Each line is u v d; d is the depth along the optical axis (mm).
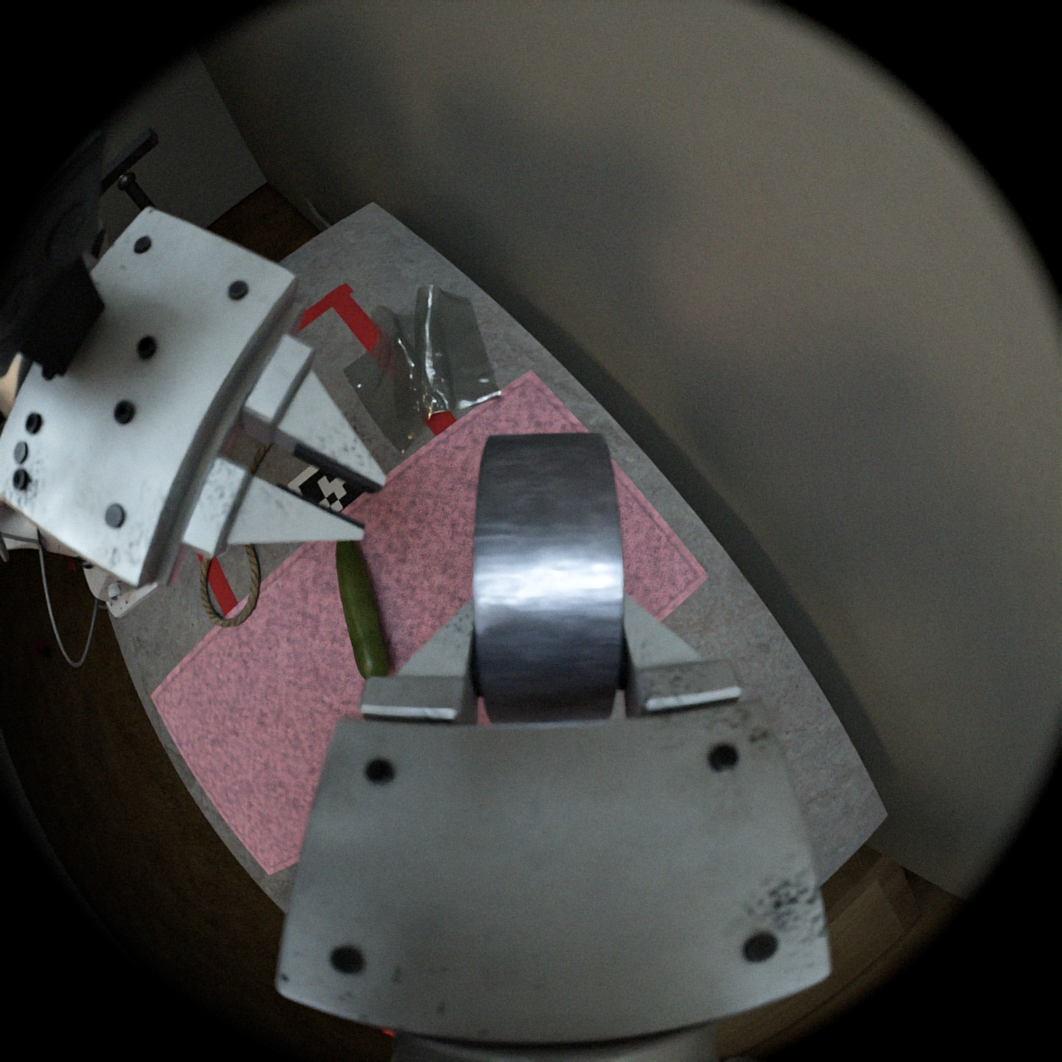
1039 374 74
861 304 179
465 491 448
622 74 163
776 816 56
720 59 106
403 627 424
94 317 56
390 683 99
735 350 320
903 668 328
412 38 215
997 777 171
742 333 298
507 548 111
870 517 288
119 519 69
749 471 423
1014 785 133
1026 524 122
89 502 65
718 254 256
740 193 194
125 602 434
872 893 601
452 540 439
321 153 707
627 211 293
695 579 421
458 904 50
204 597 431
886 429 223
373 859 57
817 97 86
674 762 71
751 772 65
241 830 374
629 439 457
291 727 404
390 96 348
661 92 160
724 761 67
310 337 505
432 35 202
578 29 137
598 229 342
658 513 436
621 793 67
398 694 96
